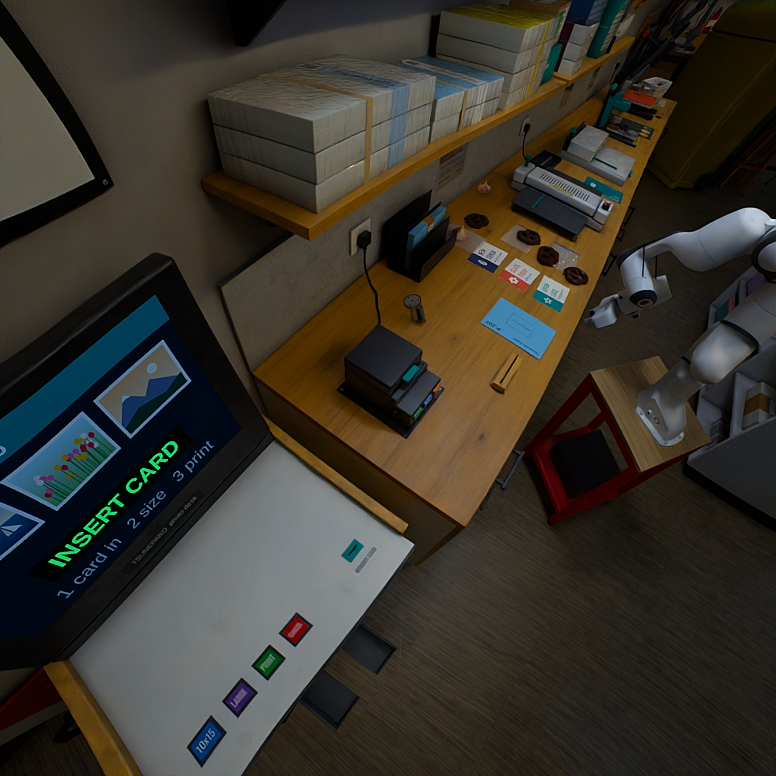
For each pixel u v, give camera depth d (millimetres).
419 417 936
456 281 1204
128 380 468
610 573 1556
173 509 610
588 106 2485
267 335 954
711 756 1218
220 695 534
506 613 1468
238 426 672
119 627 573
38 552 429
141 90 409
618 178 1709
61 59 344
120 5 357
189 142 505
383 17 643
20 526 401
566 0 892
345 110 429
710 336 876
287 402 958
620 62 2992
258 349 953
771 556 1608
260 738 506
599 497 1297
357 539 700
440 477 862
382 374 852
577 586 1527
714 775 1197
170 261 458
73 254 453
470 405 966
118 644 559
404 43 733
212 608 610
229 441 668
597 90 2699
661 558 1589
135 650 557
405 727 1219
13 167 341
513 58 715
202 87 467
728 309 2263
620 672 1329
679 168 3574
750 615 1464
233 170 545
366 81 495
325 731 1199
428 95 551
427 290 1173
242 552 671
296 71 518
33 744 1144
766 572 1566
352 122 454
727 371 846
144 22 377
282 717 524
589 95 2538
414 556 1317
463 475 867
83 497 460
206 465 641
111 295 419
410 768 1150
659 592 1503
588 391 1317
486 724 1230
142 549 577
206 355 562
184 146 503
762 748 1247
